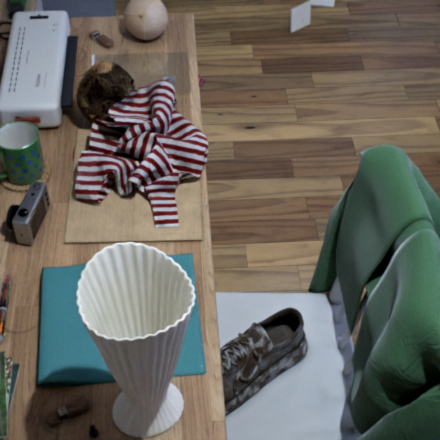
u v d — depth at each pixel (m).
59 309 1.328
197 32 3.170
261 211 2.519
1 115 1.619
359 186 1.452
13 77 1.669
